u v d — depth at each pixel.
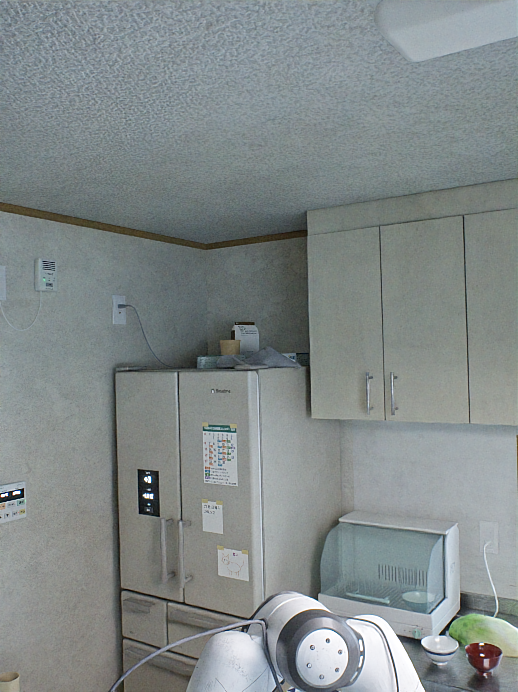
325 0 1.010
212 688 0.841
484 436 2.493
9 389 2.269
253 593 2.235
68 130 1.562
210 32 1.104
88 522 2.549
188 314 3.105
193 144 1.696
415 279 2.268
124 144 1.680
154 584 2.480
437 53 1.016
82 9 1.016
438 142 1.725
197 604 2.367
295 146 1.735
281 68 1.253
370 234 2.359
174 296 3.023
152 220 2.632
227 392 2.292
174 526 2.425
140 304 2.833
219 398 2.311
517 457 2.418
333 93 1.382
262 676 0.863
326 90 1.365
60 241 2.476
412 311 2.274
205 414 2.345
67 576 2.453
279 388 2.399
